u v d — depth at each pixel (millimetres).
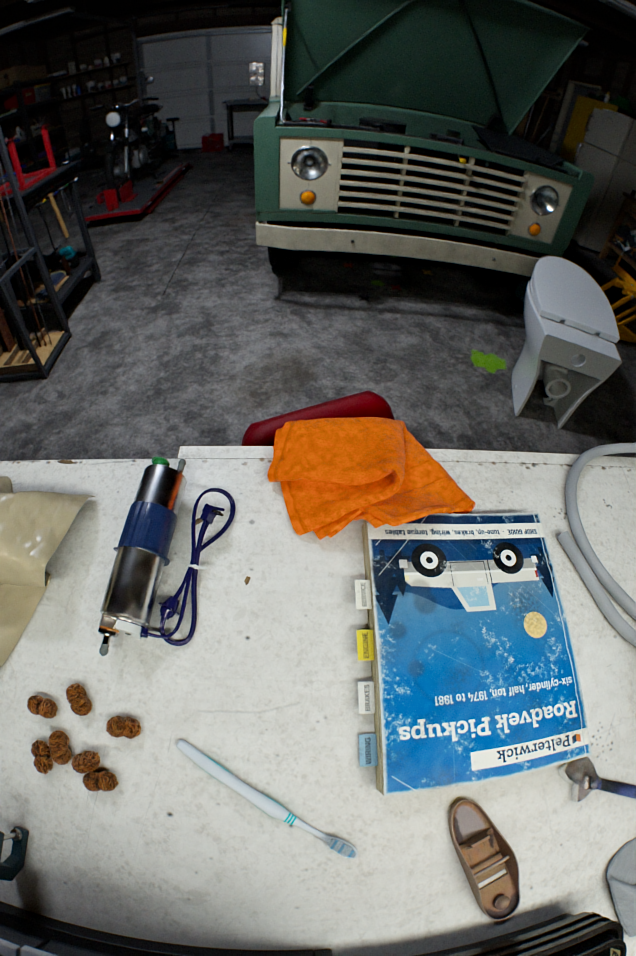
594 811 268
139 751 305
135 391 1825
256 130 1399
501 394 1930
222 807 283
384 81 1697
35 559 336
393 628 356
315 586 408
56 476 469
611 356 1408
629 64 2374
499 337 2237
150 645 363
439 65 1506
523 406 1784
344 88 1779
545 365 1703
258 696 343
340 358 2006
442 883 243
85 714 309
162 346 2026
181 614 371
